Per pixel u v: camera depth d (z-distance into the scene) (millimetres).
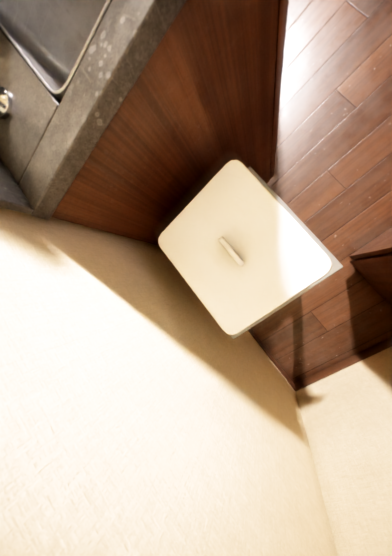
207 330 611
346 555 384
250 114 455
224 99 379
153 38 236
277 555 286
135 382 291
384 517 395
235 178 400
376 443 519
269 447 453
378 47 753
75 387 225
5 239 279
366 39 763
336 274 876
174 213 604
